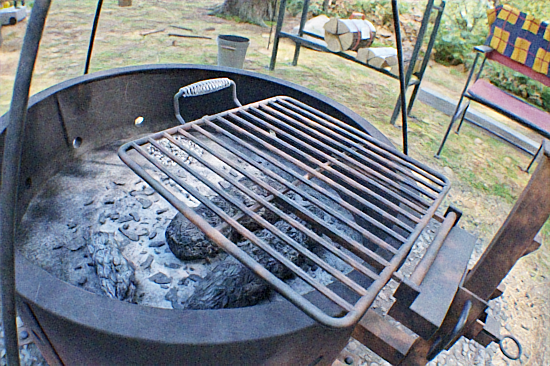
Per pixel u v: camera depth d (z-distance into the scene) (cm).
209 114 103.8
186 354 34.0
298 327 34.3
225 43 221.6
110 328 30.4
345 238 39.0
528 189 29.3
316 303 37.2
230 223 38.3
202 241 61.3
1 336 64.0
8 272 21.6
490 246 34.9
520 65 165.9
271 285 32.5
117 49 246.9
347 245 39.4
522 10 2315.2
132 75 88.5
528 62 161.7
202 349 33.7
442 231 42.2
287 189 46.4
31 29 18.9
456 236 45.1
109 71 84.6
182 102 100.2
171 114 101.3
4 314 21.8
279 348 37.6
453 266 40.0
